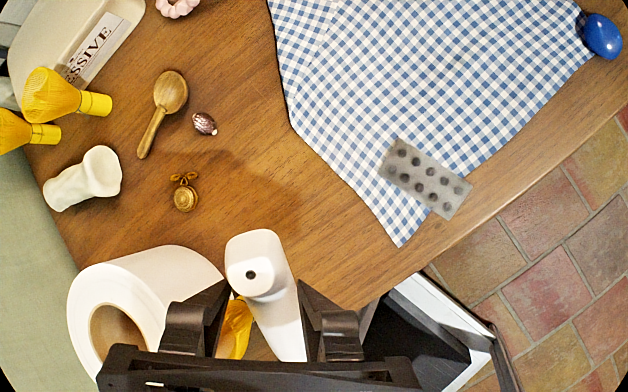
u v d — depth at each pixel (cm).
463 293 118.6
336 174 36.1
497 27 31.0
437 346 97.2
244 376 14.7
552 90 30.1
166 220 41.7
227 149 39.1
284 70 35.9
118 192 42.1
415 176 33.7
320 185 36.6
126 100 42.6
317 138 36.3
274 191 37.9
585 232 106.3
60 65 37.9
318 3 35.4
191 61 39.8
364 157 35.2
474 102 32.1
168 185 41.4
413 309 103.6
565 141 30.1
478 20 31.5
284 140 37.3
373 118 34.7
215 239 40.0
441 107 33.0
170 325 18.2
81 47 38.1
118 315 36.9
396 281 35.1
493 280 115.7
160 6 39.3
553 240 109.7
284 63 35.8
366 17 34.4
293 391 15.2
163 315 30.0
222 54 38.8
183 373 14.5
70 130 45.7
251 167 38.4
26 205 45.1
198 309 18.8
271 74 37.4
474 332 103.9
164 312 29.9
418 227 34.3
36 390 30.3
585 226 106.3
